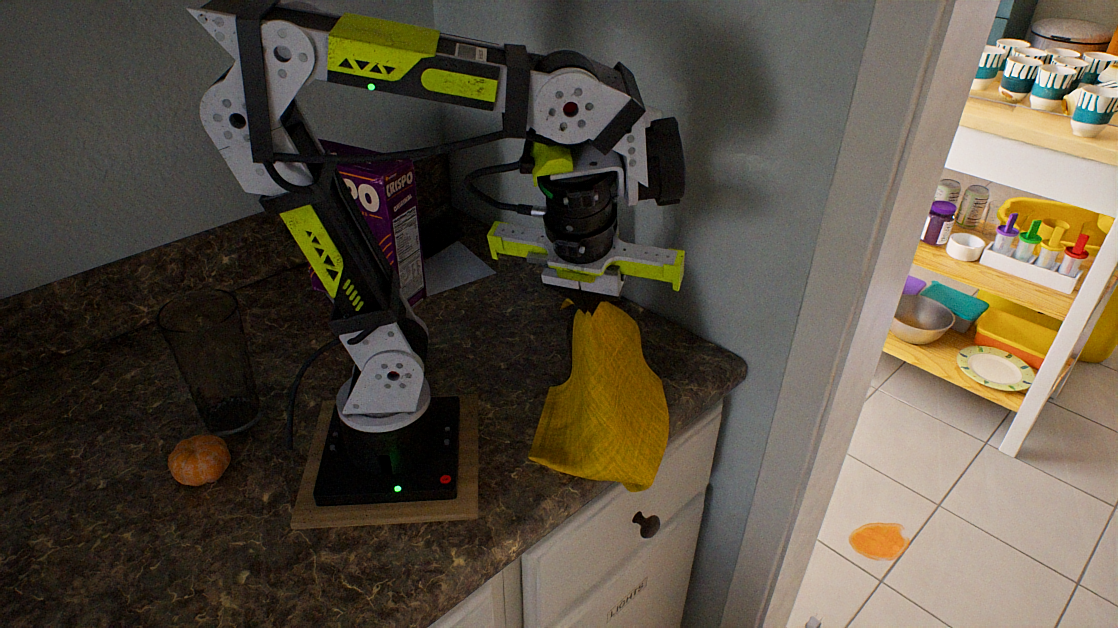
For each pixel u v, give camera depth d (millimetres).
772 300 867
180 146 938
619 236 1016
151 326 988
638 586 1008
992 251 1972
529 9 965
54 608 637
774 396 927
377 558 683
